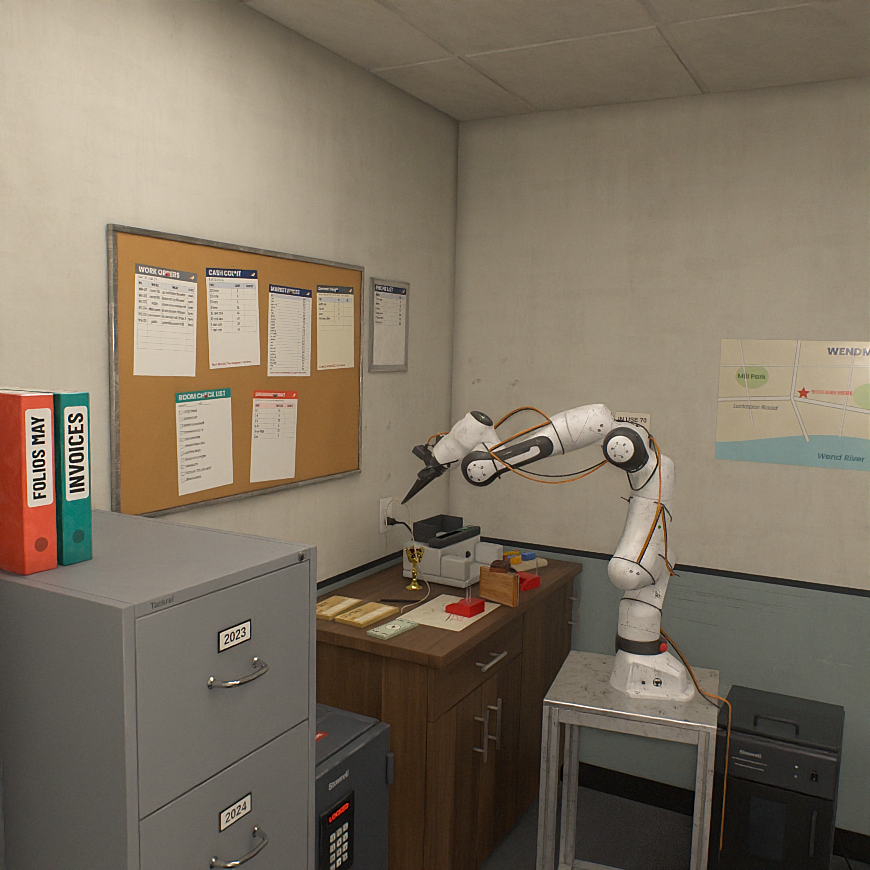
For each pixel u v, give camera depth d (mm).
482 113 3181
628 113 3004
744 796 2533
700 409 2968
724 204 2875
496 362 3327
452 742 2361
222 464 2250
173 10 2004
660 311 3007
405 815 2310
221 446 2241
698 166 2905
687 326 2967
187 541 1624
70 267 1806
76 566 1424
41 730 1323
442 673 2274
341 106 2628
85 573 1383
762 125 2797
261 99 2301
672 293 2982
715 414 2945
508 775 2759
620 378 3096
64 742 1298
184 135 2065
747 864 2544
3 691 1362
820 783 2417
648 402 3054
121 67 1884
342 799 2012
